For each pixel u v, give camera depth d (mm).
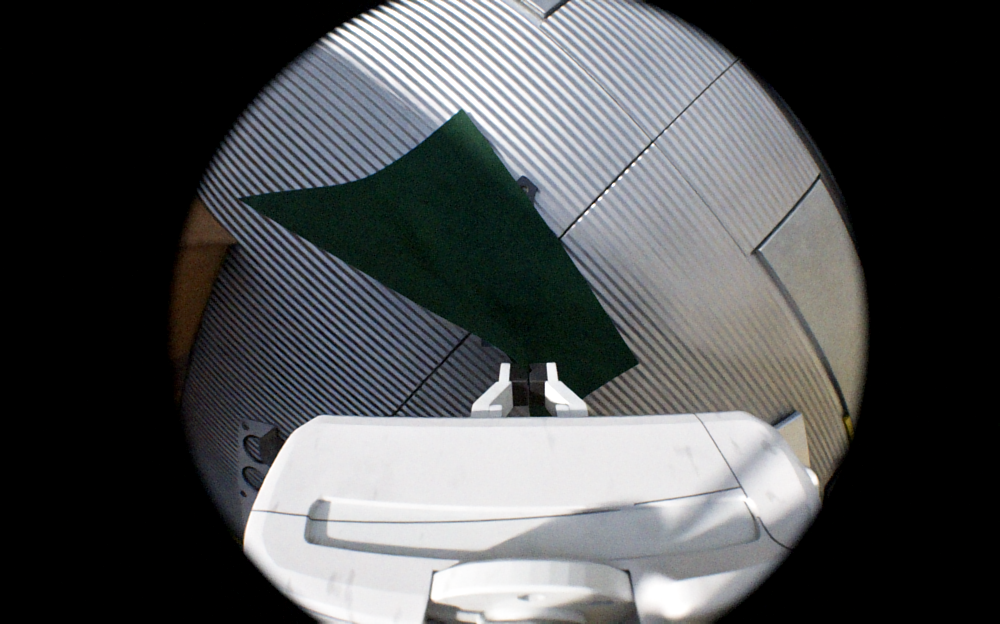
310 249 272
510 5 228
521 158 253
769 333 290
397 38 225
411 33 224
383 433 116
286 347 297
